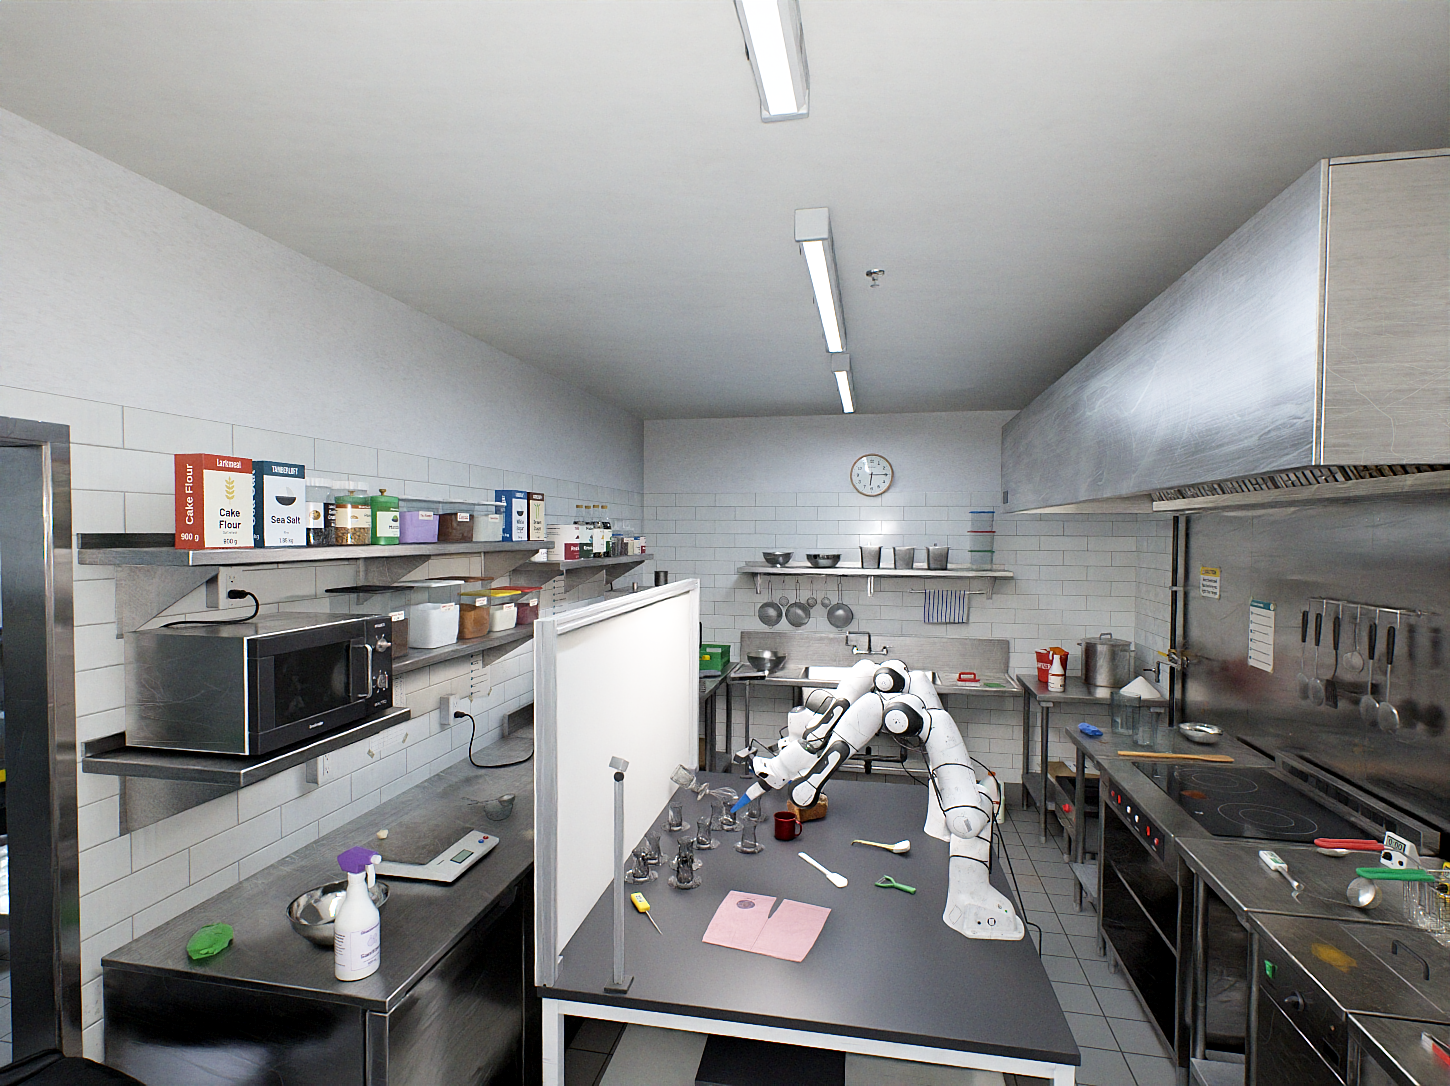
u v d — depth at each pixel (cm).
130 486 174.2
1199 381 166.2
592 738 225.6
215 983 159.4
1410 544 239.2
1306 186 125.4
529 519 315.0
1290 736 306.7
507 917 201.3
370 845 212.7
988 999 183.6
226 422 199.7
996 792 477.0
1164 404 186.2
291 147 162.5
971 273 239.1
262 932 176.1
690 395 456.0
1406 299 119.4
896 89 140.0
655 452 556.0
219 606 192.6
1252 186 178.3
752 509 542.4
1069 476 276.9
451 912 185.7
